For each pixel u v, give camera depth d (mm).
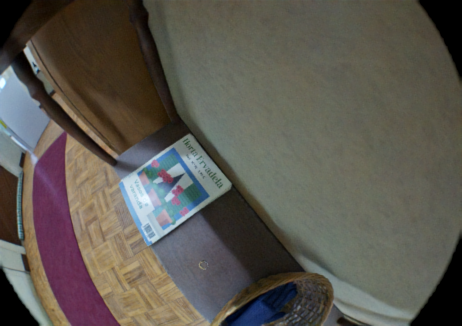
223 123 284
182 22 172
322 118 103
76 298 261
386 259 74
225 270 299
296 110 123
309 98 103
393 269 61
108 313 280
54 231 423
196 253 319
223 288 276
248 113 193
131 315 310
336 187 124
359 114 72
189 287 276
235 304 178
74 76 232
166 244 326
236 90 184
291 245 347
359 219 108
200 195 371
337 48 59
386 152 63
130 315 309
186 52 229
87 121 360
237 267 302
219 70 186
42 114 738
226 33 128
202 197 369
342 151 100
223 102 234
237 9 94
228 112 240
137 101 458
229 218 360
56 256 351
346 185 111
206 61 197
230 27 117
